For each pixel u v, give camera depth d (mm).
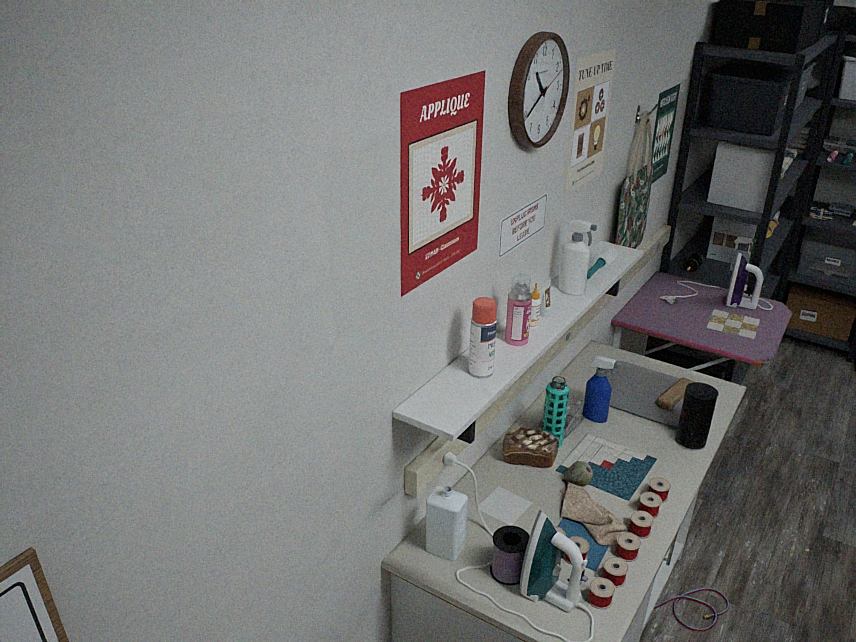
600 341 3112
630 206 2777
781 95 3128
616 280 2446
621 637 1717
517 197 2020
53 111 852
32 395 932
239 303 1216
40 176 861
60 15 824
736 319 3172
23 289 883
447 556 1919
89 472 1044
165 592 1248
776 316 3206
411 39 1414
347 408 1584
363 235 1460
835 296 4672
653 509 2057
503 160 1887
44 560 1014
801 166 4112
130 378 1063
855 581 2997
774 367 4530
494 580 1866
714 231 3782
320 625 1742
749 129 3254
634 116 2693
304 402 1446
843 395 4257
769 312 3240
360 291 1505
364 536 1807
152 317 1068
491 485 2190
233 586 1409
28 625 1002
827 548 3168
